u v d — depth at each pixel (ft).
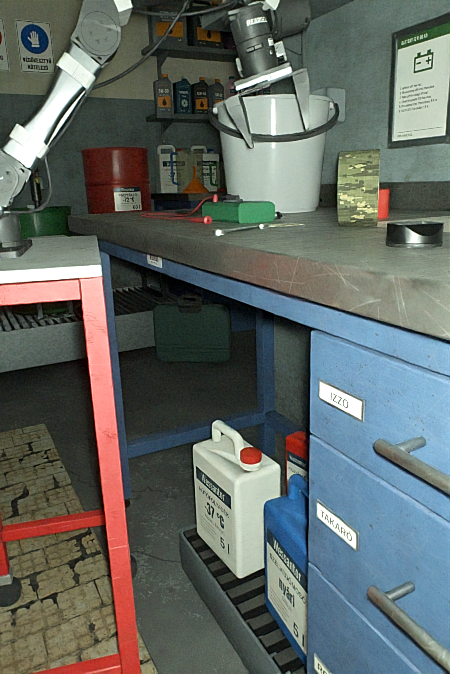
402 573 1.657
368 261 1.501
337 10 4.301
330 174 4.689
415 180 3.864
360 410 1.706
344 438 1.815
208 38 11.178
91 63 2.634
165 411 7.573
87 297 2.264
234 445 3.840
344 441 1.818
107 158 9.989
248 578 3.881
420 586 1.593
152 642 3.748
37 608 4.089
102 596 4.188
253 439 6.661
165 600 4.123
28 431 7.090
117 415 5.049
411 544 1.600
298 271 1.660
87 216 4.385
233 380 8.677
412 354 1.473
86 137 11.062
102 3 2.566
